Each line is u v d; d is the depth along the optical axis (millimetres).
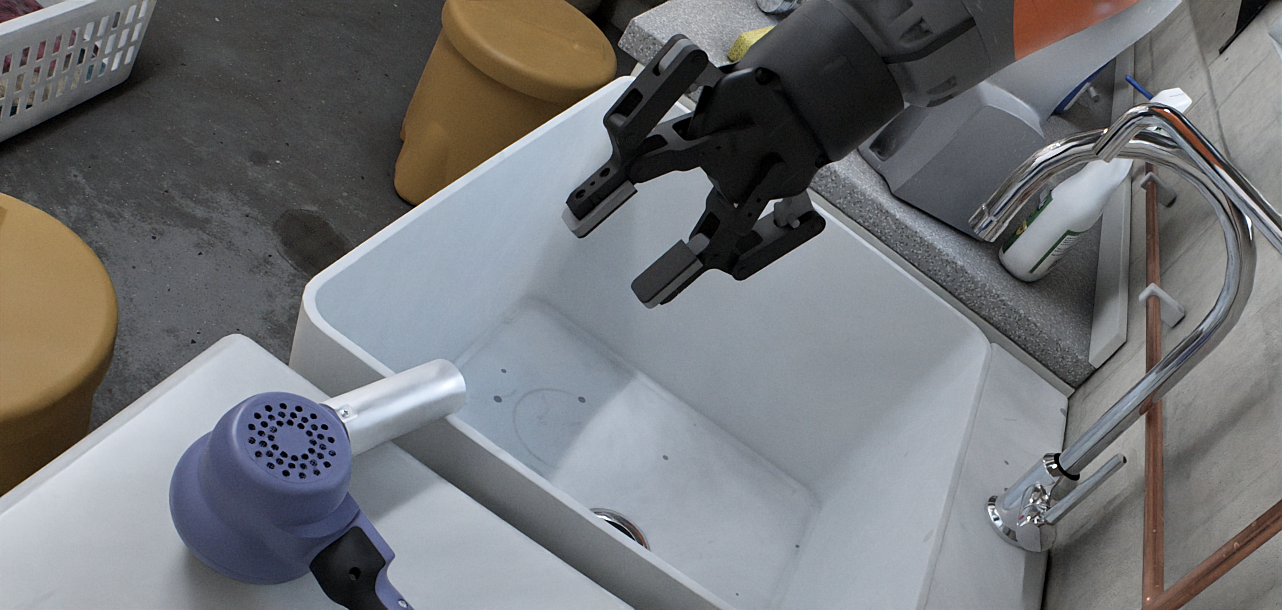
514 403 1100
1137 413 861
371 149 2000
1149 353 951
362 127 2023
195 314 1511
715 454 1249
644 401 1230
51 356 932
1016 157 1129
